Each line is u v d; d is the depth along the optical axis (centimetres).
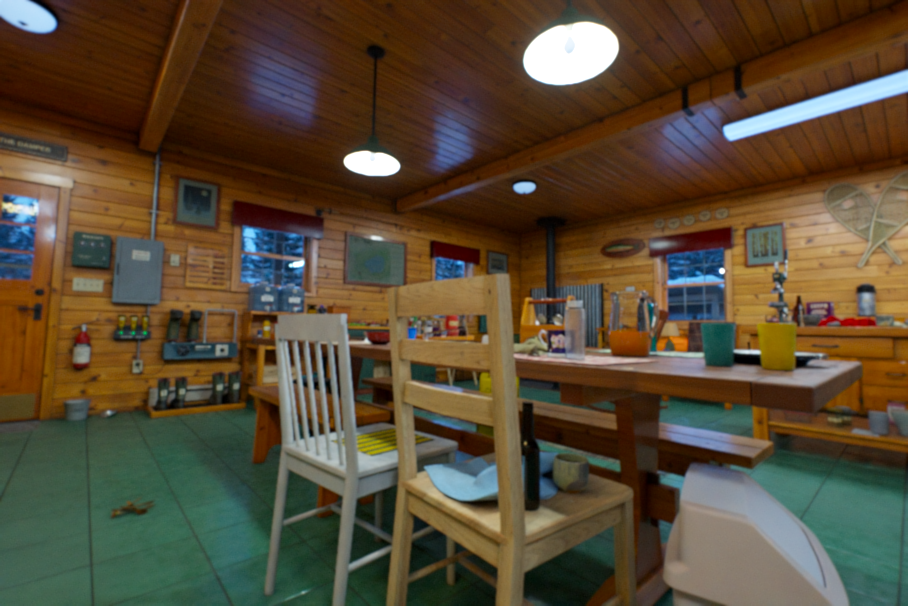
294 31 263.6
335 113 363.7
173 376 420.6
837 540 170.3
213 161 454.0
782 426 294.4
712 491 82.1
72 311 372.3
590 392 109.1
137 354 400.0
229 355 442.3
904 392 381.8
